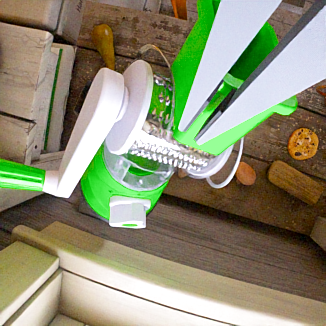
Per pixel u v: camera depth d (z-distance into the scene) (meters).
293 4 1.332
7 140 0.365
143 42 0.635
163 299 0.295
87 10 0.638
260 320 0.285
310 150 0.611
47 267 0.276
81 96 0.655
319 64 0.066
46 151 0.639
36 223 0.396
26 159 0.371
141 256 0.372
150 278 0.299
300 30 0.063
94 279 0.303
